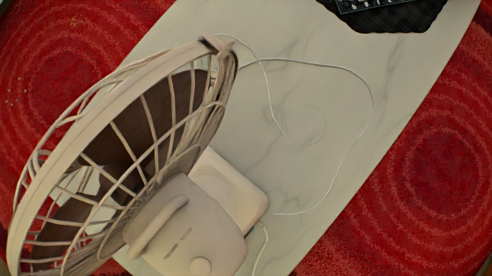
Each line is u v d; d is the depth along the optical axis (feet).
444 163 4.109
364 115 2.693
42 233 1.126
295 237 2.618
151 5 4.316
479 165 4.100
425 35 2.748
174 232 1.395
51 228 1.174
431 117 4.161
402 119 2.688
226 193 2.401
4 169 4.149
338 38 2.748
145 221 1.402
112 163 1.518
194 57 1.187
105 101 0.994
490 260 3.995
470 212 4.048
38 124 4.197
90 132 0.958
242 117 2.699
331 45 2.743
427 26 2.746
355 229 4.054
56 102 4.219
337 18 2.763
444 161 4.111
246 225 2.393
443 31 2.751
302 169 2.662
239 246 1.491
